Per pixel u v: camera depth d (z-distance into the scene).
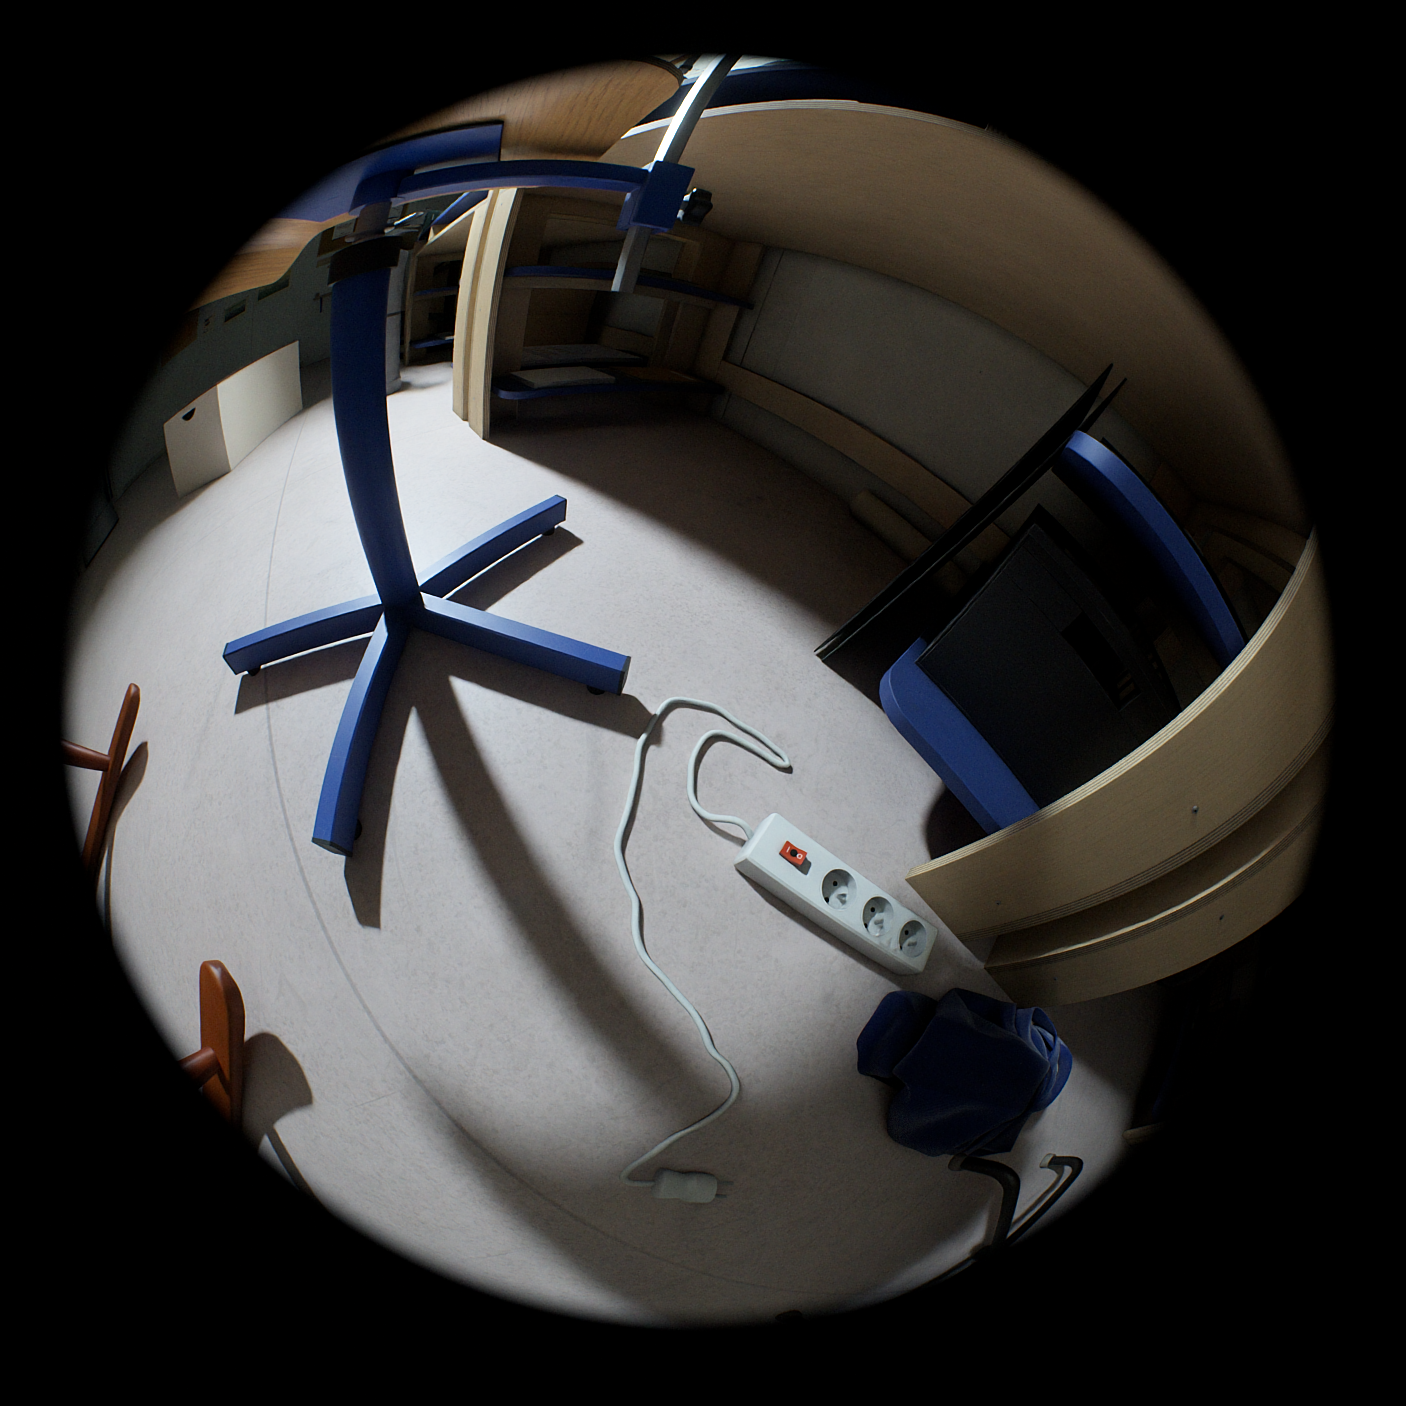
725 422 1.078
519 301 0.537
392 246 0.079
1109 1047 0.221
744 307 0.725
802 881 0.320
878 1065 0.232
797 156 0.121
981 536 0.710
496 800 0.329
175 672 0.214
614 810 0.357
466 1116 0.150
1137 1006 0.271
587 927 0.289
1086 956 0.209
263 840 0.210
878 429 0.778
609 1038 0.236
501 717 0.376
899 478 0.790
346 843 0.235
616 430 0.867
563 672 0.400
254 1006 0.104
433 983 0.218
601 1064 0.220
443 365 1.146
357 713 0.277
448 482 0.587
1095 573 0.420
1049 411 0.453
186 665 0.231
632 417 0.955
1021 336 0.379
